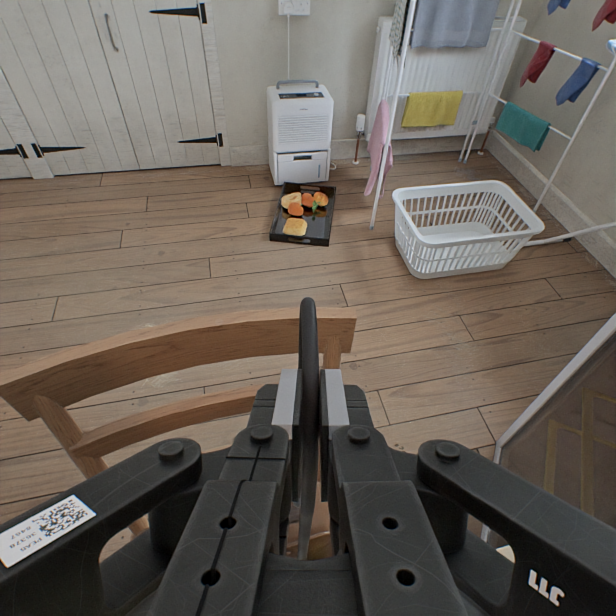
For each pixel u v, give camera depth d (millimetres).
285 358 1522
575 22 1958
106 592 75
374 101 2217
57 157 2153
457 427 1373
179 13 1817
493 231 2112
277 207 2074
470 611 54
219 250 1903
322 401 110
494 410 1423
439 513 82
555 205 2210
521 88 2357
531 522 68
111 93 1990
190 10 1818
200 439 1299
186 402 579
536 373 1536
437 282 1837
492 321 1698
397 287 1802
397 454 94
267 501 65
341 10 1949
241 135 2286
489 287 1833
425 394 1451
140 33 1841
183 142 2244
